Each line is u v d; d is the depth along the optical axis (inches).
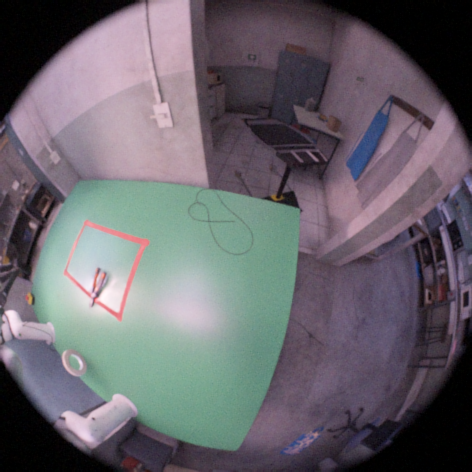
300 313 45.32
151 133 20.44
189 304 17.88
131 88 11.28
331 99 51.66
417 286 43.74
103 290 17.77
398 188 16.04
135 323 16.28
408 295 42.70
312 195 66.79
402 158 15.70
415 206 14.57
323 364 36.28
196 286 18.87
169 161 26.81
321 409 26.05
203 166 26.78
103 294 17.51
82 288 17.43
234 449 6.81
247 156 77.85
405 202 15.78
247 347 15.71
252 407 11.61
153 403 10.89
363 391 25.32
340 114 45.97
